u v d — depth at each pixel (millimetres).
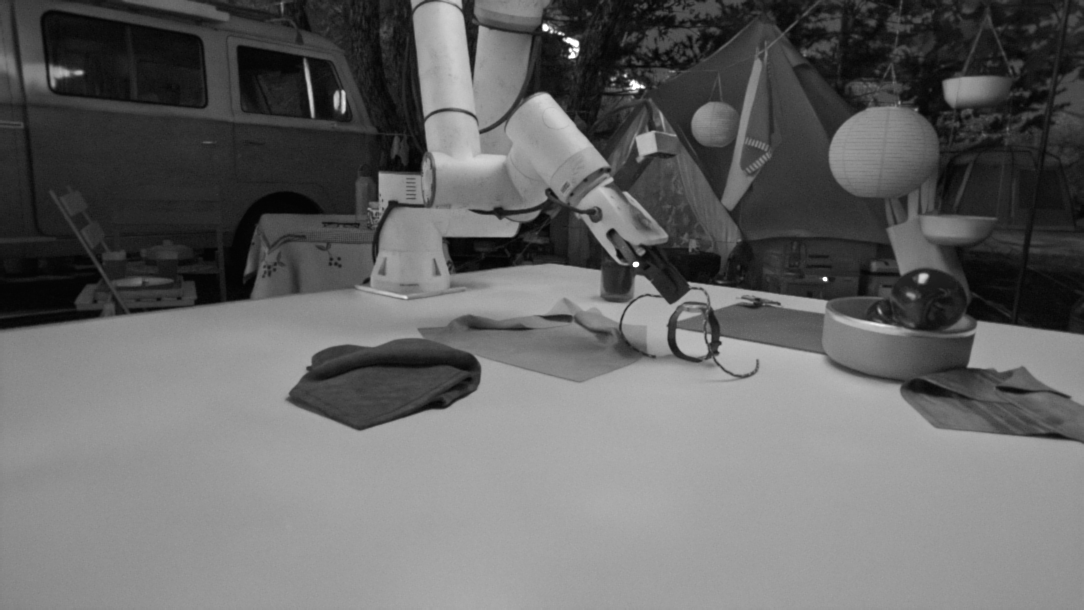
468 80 1039
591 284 1508
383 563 419
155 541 435
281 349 889
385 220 1283
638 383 801
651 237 892
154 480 516
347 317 1090
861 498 531
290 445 589
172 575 400
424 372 749
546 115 932
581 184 918
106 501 483
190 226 4643
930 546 464
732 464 584
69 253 4212
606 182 911
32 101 3883
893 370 838
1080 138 24926
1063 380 885
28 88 3878
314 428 628
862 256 5439
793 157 5864
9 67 3856
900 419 713
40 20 3896
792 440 644
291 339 941
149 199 3215
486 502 501
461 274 1600
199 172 4629
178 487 507
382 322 1064
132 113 4281
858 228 5396
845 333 871
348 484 521
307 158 5285
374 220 2512
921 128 2686
